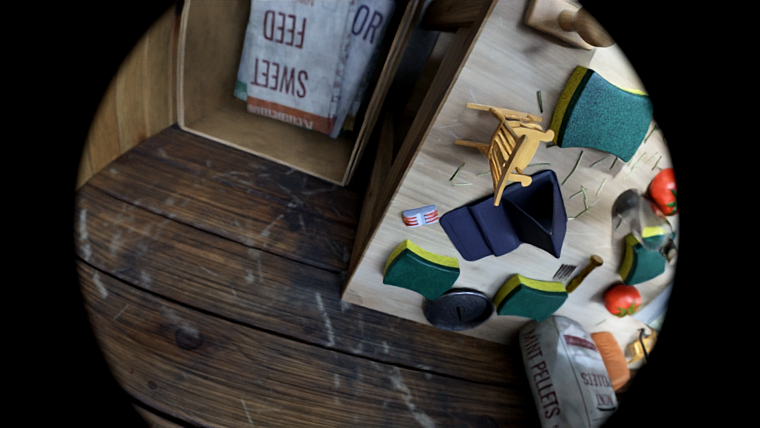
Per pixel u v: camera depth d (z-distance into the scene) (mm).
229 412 275
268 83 678
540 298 354
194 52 519
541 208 289
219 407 274
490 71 214
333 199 643
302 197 605
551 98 221
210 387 285
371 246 356
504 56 205
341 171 707
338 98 712
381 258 369
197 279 376
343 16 564
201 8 465
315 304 422
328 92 680
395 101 1048
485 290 396
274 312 387
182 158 549
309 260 482
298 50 622
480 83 221
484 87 223
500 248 326
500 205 290
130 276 335
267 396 303
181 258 388
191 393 272
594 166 257
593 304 404
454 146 260
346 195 675
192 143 599
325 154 742
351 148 832
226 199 513
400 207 311
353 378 359
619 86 203
